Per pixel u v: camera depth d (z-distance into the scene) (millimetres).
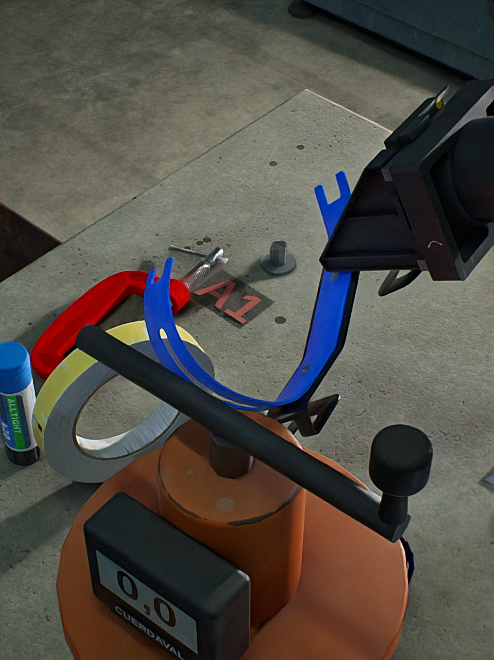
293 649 576
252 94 2356
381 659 573
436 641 708
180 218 987
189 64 2433
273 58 2450
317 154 1050
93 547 547
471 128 624
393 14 2365
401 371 864
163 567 526
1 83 2381
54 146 2232
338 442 817
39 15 2568
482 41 2249
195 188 1016
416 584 736
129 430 824
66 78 2395
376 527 490
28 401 764
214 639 523
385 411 837
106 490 643
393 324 899
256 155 1049
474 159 613
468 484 792
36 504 779
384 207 658
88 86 2375
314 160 1044
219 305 912
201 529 532
